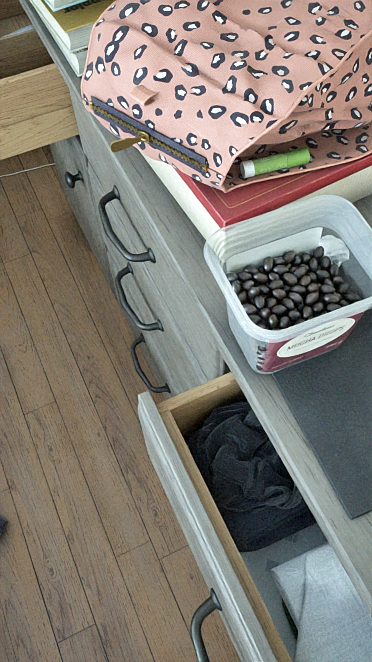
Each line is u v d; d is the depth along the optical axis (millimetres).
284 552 622
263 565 616
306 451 494
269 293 504
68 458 1345
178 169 540
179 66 481
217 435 591
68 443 1364
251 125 462
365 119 548
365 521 463
